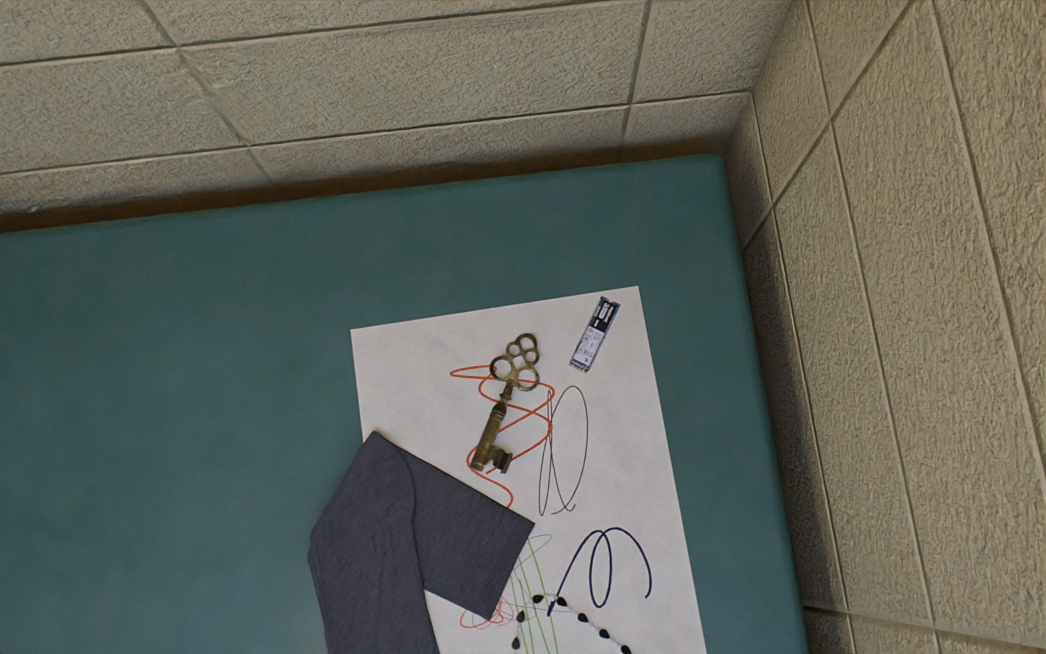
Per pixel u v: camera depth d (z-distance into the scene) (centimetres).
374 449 93.4
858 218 76.3
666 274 99.2
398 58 87.4
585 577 92.2
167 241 99.9
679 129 110.0
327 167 108.4
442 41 85.5
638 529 93.3
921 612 72.8
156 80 86.0
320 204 101.0
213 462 94.7
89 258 99.5
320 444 95.1
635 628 91.2
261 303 98.4
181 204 113.5
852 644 90.2
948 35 58.2
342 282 98.9
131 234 100.1
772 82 94.8
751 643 90.9
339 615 91.0
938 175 61.6
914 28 62.6
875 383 76.7
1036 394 53.0
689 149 116.0
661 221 100.6
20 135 92.7
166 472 94.4
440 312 98.2
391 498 93.0
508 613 91.5
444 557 92.2
